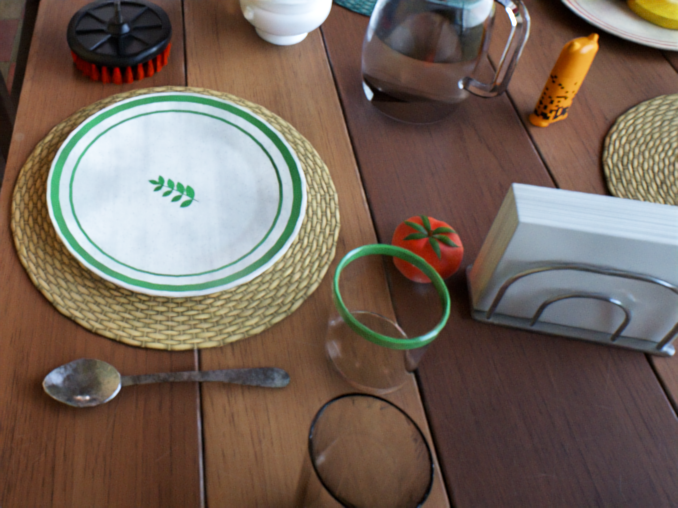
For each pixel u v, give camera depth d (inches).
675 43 32.78
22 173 29.29
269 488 20.34
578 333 23.14
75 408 22.27
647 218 20.59
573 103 31.01
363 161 29.14
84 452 21.30
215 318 24.14
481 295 23.38
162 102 31.07
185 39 35.58
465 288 24.69
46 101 32.67
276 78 33.10
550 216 20.80
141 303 24.67
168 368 23.08
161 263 25.42
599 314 22.57
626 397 21.73
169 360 23.28
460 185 28.00
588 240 20.59
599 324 22.89
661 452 20.55
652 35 33.68
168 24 33.92
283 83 32.83
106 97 32.68
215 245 25.97
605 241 20.45
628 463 20.38
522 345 23.09
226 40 35.33
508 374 22.42
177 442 21.38
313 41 34.95
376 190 28.01
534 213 20.90
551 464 20.45
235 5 37.43
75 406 21.96
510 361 22.72
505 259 21.95
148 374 22.51
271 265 24.72
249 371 22.60
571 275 21.71
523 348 23.02
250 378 22.43
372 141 29.92
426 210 27.20
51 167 28.42
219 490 20.37
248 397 22.28
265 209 26.92
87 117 31.58
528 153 29.04
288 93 32.32
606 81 31.92
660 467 20.26
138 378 22.47
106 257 25.46
